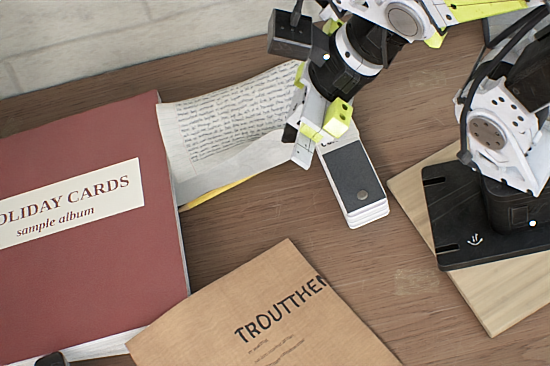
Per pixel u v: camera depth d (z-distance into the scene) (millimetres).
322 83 1143
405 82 1327
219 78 1395
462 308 1132
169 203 1225
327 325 1149
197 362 1123
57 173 1286
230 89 1315
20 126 1421
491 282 1132
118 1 1373
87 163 1285
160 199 1231
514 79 984
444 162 1222
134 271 1180
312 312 1160
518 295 1116
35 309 1178
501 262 1143
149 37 1424
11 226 1254
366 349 1123
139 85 1417
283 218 1247
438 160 1238
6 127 1426
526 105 996
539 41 1004
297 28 1113
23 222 1253
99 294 1172
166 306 1146
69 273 1197
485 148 1084
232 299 1156
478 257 1141
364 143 1285
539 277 1123
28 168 1301
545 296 1108
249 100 1300
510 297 1117
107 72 1461
